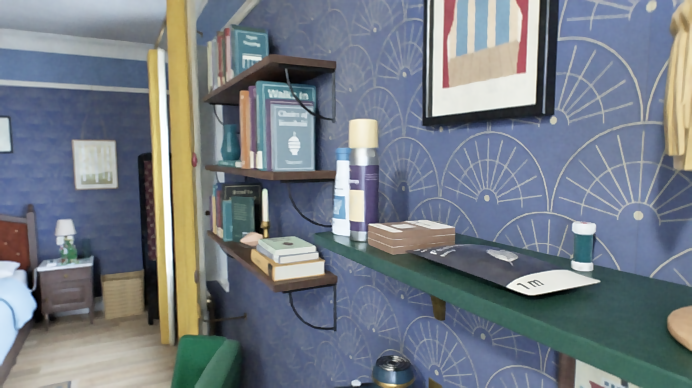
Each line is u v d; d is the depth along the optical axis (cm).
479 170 82.0
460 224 87.3
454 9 84.3
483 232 81.9
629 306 45.4
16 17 372.8
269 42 185.2
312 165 136.2
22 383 323.7
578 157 64.4
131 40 448.7
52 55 436.4
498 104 75.9
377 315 117.4
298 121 132.8
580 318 42.2
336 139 134.0
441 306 91.8
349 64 124.5
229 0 242.2
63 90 443.1
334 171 134.1
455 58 84.7
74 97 447.9
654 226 55.7
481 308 48.0
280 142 130.7
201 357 190.4
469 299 49.6
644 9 55.6
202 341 190.4
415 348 102.8
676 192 53.4
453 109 85.9
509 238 76.5
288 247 139.3
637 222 57.5
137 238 486.6
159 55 362.6
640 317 42.4
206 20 300.8
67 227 435.0
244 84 160.1
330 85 135.9
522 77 71.1
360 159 77.6
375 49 112.0
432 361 97.3
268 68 130.4
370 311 120.6
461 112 82.2
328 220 141.8
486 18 77.3
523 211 73.6
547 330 40.7
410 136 100.6
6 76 420.9
